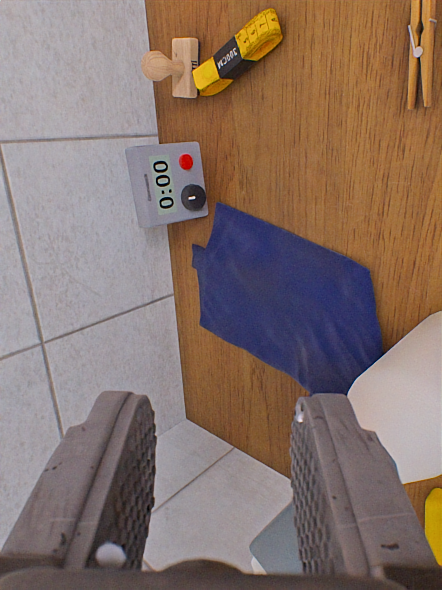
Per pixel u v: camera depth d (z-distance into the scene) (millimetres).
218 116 431
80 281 467
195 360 577
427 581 57
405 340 287
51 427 477
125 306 518
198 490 507
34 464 471
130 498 86
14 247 410
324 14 331
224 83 406
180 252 534
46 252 434
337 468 77
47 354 456
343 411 90
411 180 321
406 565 59
